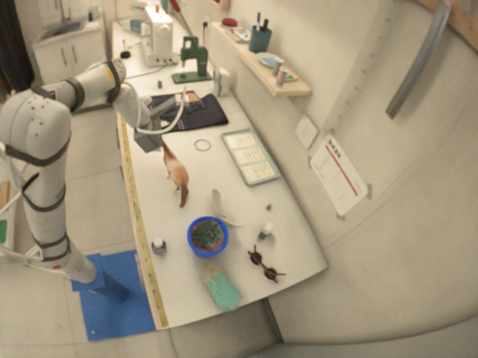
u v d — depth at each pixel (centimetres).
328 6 45.7
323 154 66.5
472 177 21.8
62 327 111.4
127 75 124.6
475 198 21.2
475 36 11.1
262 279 68.3
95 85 43.1
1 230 118.2
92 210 158.8
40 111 26.0
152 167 89.1
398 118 38.2
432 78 26.6
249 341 118.0
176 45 150.6
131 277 134.7
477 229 20.4
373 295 50.9
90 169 178.3
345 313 63.0
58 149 30.2
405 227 40.5
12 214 126.1
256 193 85.9
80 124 206.4
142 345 112.9
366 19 36.7
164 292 64.4
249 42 72.8
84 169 177.9
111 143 194.8
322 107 62.2
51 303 118.7
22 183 151.2
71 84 37.6
